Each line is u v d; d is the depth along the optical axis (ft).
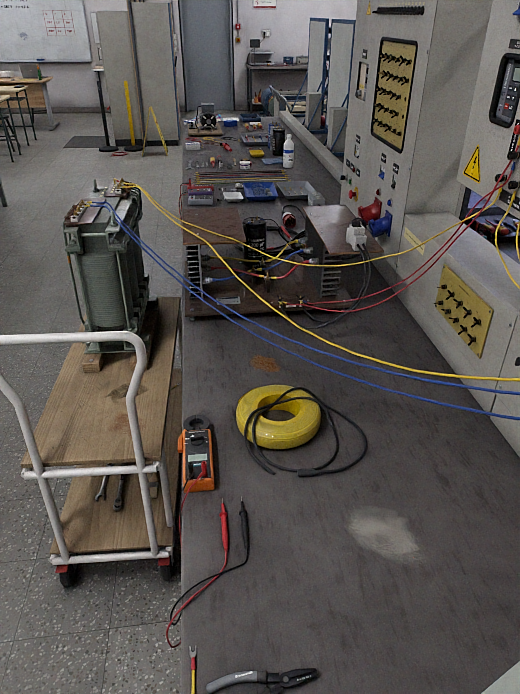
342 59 12.605
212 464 3.787
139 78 24.429
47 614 5.835
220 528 3.441
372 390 4.705
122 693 5.168
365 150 7.020
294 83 34.885
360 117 7.141
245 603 3.008
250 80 32.646
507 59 4.175
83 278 5.817
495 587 3.103
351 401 4.570
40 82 27.771
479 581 3.134
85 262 5.660
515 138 3.763
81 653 5.485
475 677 2.686
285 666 2.723
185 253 7.356
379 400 4.584
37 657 5.452
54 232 15.852
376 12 6.146
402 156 5.800
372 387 4.742
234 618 2.935
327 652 2.783
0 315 11.526
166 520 6.005
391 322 5.740
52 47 32.078
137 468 5.094
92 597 6.002
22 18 31.145
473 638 2.851
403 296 6.075
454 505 3.612
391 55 5.851
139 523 6.085
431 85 5.173
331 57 13.543
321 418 4.377
